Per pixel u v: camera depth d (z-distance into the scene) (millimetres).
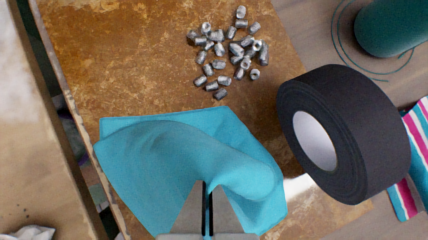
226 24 332
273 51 333
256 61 329
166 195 200
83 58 311
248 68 327
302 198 313
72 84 306
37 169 312
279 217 306
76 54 310
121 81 311
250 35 324
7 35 328
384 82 344
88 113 303
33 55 350
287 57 333
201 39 304
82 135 302
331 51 343
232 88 322
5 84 321
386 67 347
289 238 306
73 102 306
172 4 329
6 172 308
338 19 349
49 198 309
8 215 303
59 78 308
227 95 320
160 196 210
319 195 315
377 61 347
